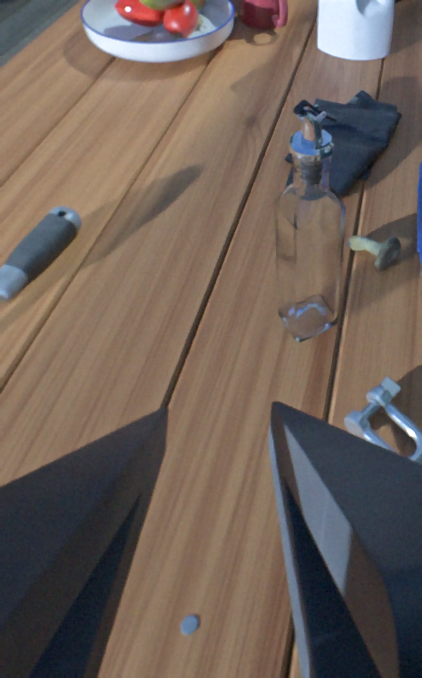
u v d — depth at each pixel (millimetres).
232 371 524
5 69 839
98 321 546
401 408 517
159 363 521
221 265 626
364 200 721
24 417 471
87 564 77
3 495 78
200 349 537
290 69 937
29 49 887
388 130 812
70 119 770
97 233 630
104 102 808
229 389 511
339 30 955
